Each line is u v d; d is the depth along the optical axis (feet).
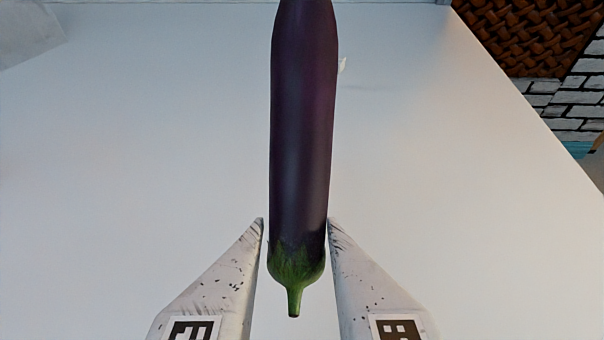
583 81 4.557
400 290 0.395
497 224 1.220
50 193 1.356
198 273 1.097
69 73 2.062
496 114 1.702
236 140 1.581
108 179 1.408
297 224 0.533
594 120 5.030
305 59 0.632
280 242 0.532
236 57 2.186
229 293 0.387
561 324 0.968
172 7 2.860
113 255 1.149
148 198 1.330
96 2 2.965
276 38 0.671
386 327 0.342
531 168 1.423
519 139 1.560
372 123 1.662
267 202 1.308
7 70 2.099
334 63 0.665
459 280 1.068
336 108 1.758
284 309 1.009
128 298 1.040
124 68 2.099
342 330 0.394
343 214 1.262
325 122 0.615
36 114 1.754
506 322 0.974
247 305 0.394
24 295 1.051
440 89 1.878
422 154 1.495
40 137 1.616
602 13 3.872
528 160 1.458
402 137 1.581
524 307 1.004
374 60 2.132
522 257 1.123
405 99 1.810
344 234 0.521
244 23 2.590
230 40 2.373
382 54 2.190
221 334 0.335
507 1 3.877
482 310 1.000
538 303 1.012
